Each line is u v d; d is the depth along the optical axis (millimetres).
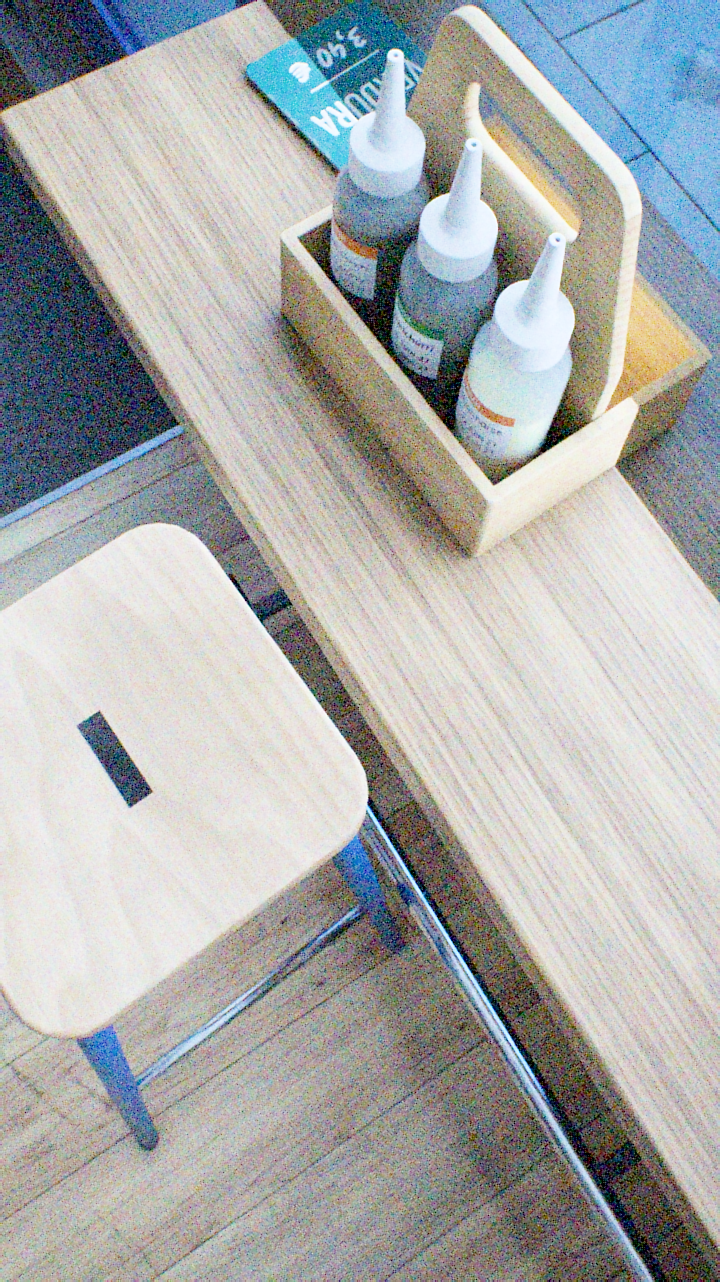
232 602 941
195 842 871
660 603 640
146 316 689
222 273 703
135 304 691
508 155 673
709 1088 552
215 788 887
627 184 489
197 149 735
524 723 611
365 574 637
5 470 1799
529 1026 1551
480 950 1583
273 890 863
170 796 882
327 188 730
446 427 598
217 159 733
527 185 554
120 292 694
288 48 762
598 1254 1458
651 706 618
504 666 622
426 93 572
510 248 581
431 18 785
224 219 717
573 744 609
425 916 1303
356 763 900
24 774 883
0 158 2011
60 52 1983
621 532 654
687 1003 565
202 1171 1468
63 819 872
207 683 916
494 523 611
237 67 761
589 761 606
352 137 562
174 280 699
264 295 699
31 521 1774
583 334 566
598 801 598
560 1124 1232
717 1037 560
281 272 660
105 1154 1469
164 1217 1447
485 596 636
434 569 640
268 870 867
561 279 557
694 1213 534
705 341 704
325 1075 1516
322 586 633
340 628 625
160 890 857
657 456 673
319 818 883
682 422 682
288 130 745
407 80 757
